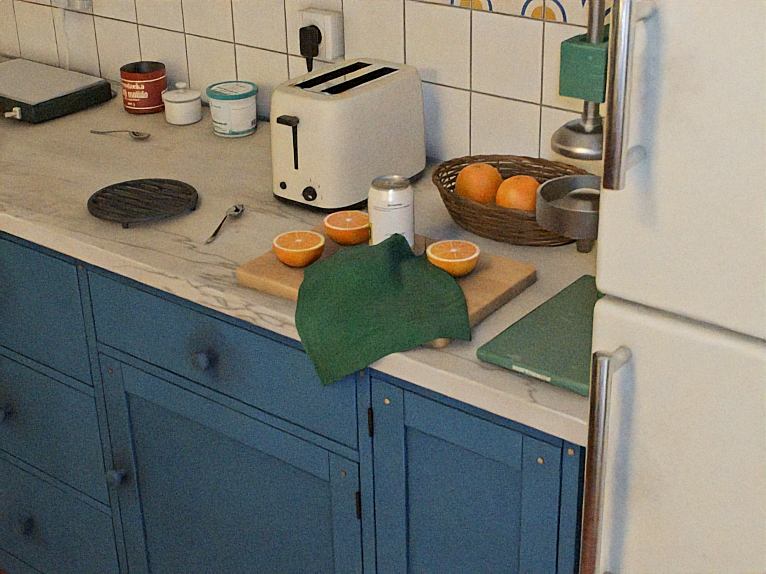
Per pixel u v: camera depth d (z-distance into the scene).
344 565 1.875
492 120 2.133
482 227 1.910
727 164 1.186
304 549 1.935
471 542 1.693
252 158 2.276
